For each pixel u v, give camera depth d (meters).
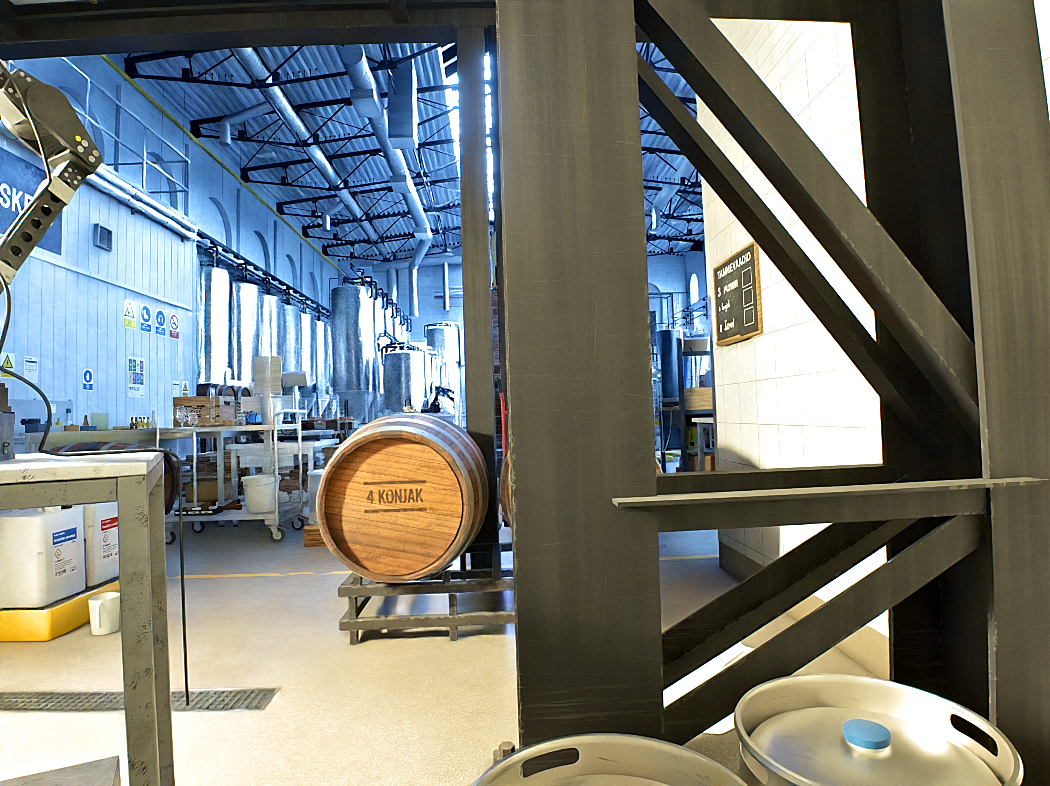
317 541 4.045
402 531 2.188
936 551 1.141
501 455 7.077
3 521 2.334
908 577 1.136
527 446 1.085
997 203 1.150
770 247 1.406
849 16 1.493
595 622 1.077
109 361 7.790
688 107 21.060
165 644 1.024
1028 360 1.139
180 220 9.436
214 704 1.790
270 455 4.827
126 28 3.245
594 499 1.087
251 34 3.239
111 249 7.770
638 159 1.119
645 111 22.048
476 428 3.164
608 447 1.092
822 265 2.082
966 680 1.342
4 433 0.774
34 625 2.289
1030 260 1.148
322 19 3.299
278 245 28.292
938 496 1.129
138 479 0.675
